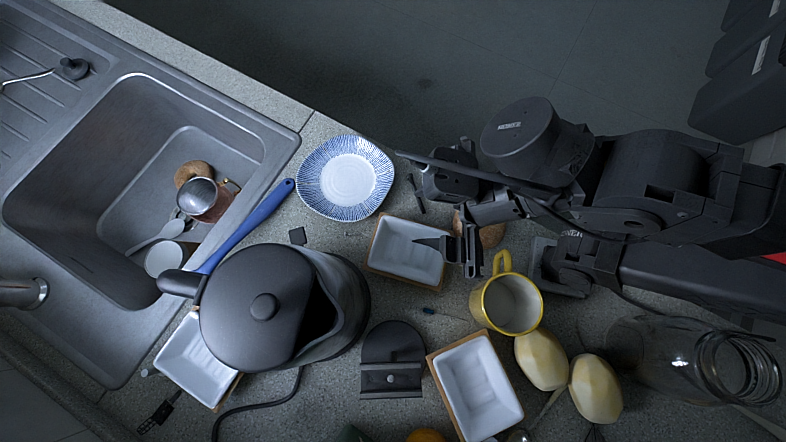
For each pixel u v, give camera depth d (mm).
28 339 500
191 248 627
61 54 669
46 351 494
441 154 290
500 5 1854
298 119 610
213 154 782
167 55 661
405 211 552
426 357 450
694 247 321
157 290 637
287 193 555
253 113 611
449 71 1722
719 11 1813
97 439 427
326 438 453
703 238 229
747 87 1311
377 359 471
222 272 299
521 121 253
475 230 354
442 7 1856
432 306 504
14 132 613
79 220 694
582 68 1713
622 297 496
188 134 800
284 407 466
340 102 1675
